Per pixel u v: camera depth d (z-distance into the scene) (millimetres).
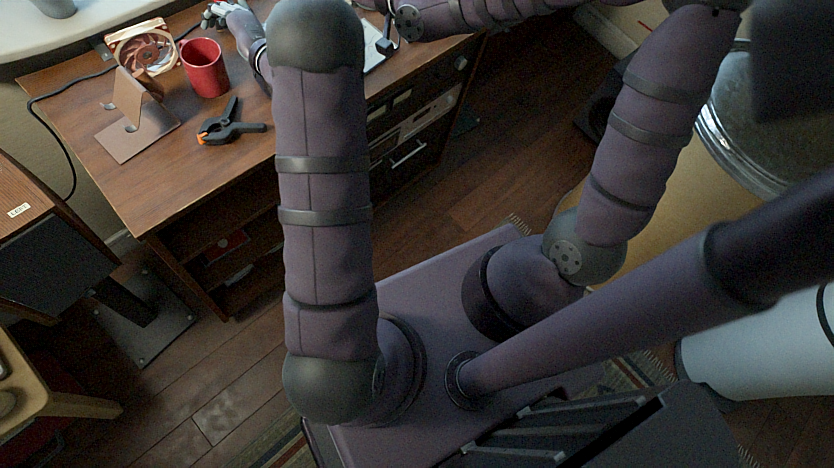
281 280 1750
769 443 1841
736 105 1260
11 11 947
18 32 931
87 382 1498
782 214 199
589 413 525
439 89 1412
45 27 947
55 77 972
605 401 512
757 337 1543
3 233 784
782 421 1889
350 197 451
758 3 143
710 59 466
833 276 193
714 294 236
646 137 518
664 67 483
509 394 736
